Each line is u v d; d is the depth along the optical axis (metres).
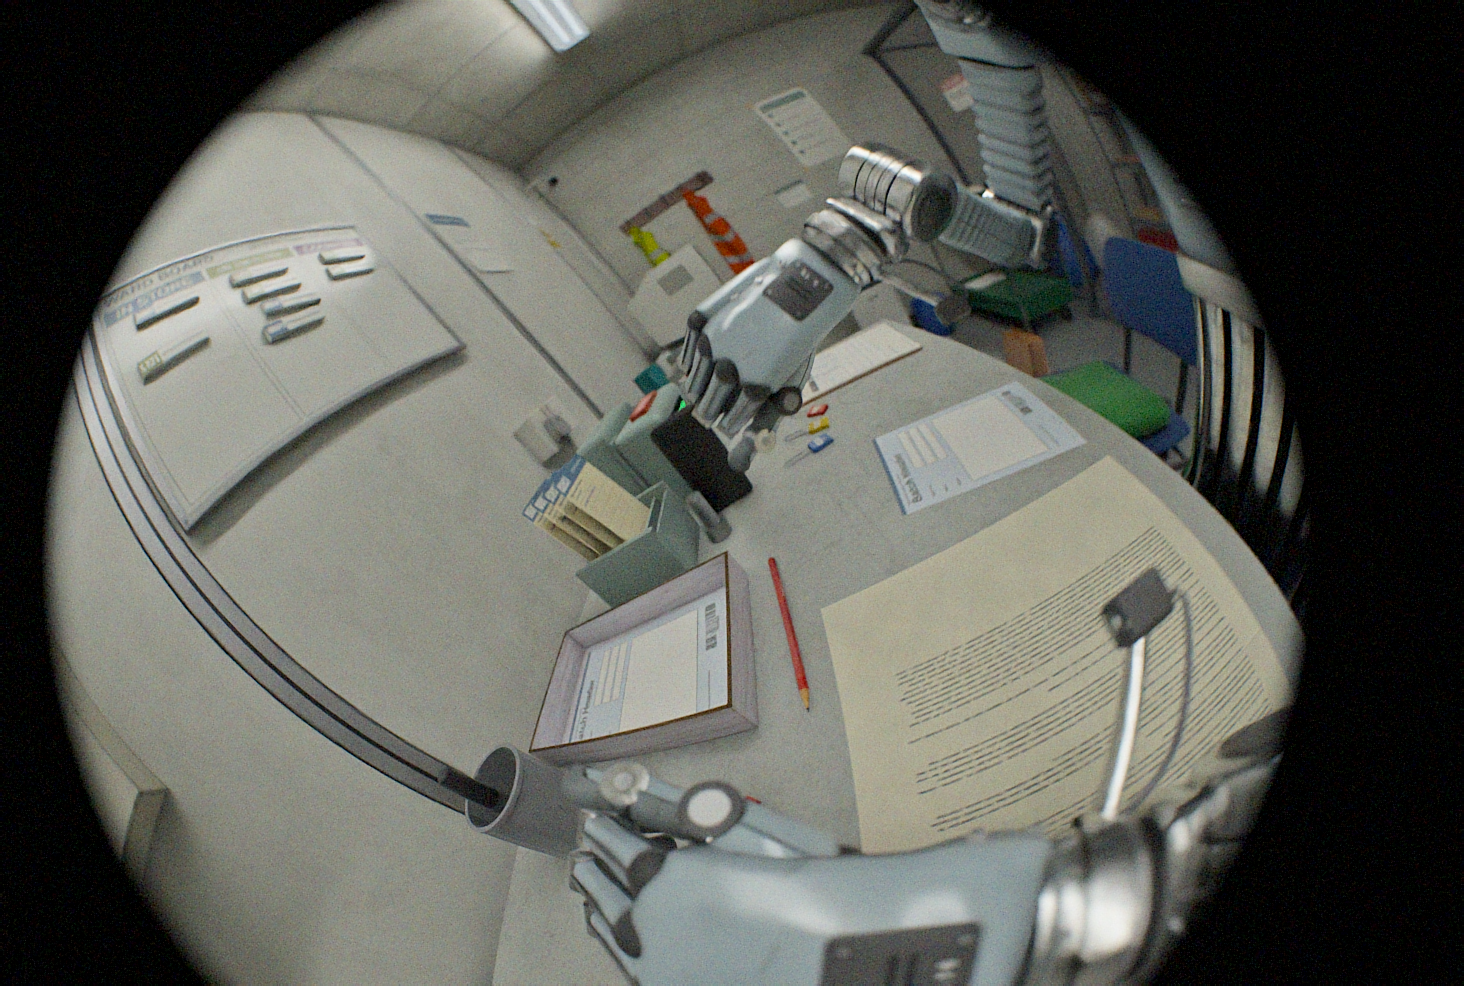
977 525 0.250
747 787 0.240
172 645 0.116
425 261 0.579
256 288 0.206
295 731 0.205
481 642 0.437
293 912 0.105
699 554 0.486
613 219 1.843
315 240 0.301
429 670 0.361
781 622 0.328
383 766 0.263
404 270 0.515
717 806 0.108
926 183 0.122
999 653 0.183
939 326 1.824
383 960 0.140
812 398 0.583
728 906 0.071
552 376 0.859
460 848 0.283
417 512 0.425
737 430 0.290
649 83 1.105
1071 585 0.165
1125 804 0.070
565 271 1.308
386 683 0.310
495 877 0.291
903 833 0.155
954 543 0.257
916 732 0.192
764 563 0.396
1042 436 0.241
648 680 0.378
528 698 0.459
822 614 0.305
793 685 0.277
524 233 1.135
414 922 0.193
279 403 0.261
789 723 0.257
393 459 0.414
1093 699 0.119
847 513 0.364
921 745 0.184
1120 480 0.160
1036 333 1.223
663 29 0.599
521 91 0.773
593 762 0.346
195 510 0.155
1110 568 0.145
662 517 0.445
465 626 0.427
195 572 0.153
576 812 0.261
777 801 0.219
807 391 0.610
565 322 1.068
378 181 0.462
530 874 0.280
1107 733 0.101
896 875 0.064
